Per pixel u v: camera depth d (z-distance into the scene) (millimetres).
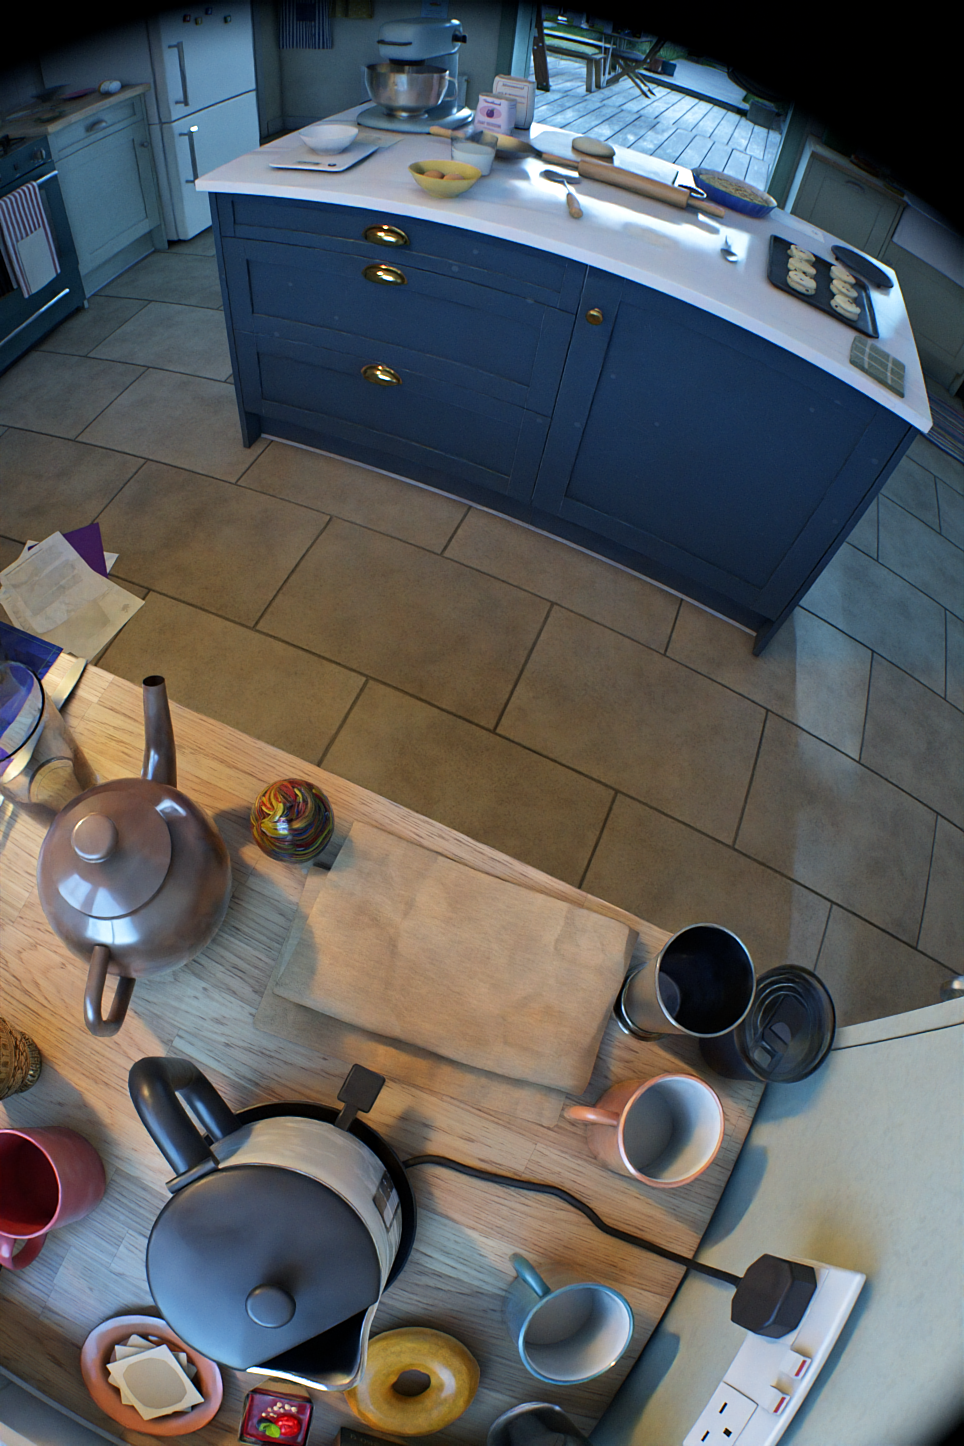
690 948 535
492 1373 486
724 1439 289
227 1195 339
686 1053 574
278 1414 426
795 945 1517
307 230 1211
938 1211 277
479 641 1754
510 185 1092
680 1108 535
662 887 1562
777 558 1459
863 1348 264
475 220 1020
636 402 1300
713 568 1590
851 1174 382
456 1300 509
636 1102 556
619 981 580
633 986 555
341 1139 480
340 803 643
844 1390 253
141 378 2105
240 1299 318
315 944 582
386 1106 562
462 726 1680
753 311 954
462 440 1632
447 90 1191
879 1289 286
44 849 516
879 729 1705
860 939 1520
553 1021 566
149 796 525
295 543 1849
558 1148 550
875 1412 218
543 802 1624
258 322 1507
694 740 1679
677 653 1757
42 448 2001
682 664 1751
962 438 2233
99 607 1777
